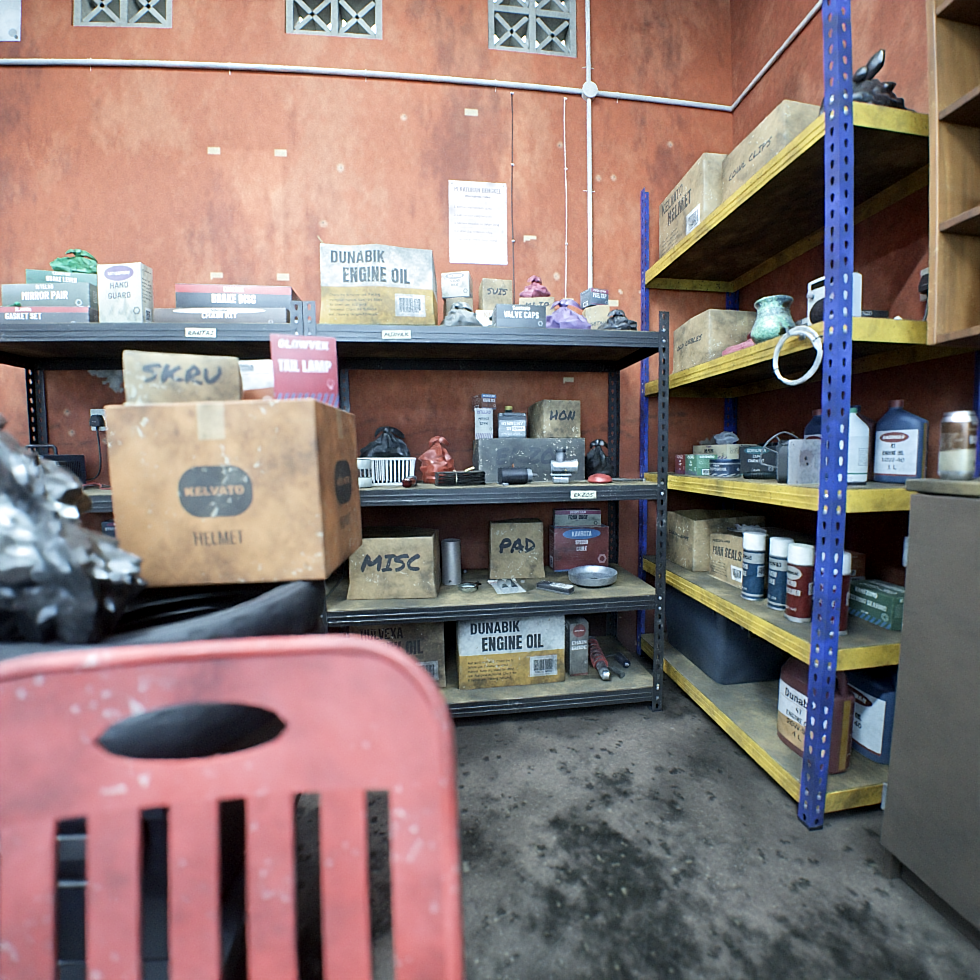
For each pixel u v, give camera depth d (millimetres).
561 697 1512
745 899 870
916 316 1184
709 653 1581
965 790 739
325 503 696
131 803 315
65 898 498
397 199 1774
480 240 1824
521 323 1424
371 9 1730
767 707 1399
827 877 907
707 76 1893
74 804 306
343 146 1734
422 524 1879
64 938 508
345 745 344
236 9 1647
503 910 865
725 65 1900
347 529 820
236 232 1709
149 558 659
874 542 1328
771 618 1203
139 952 304
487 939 809
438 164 1784
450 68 1762
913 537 838
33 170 1600
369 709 349
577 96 1832
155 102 1637
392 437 1771
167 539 659
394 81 1739
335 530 742
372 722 348
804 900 861
